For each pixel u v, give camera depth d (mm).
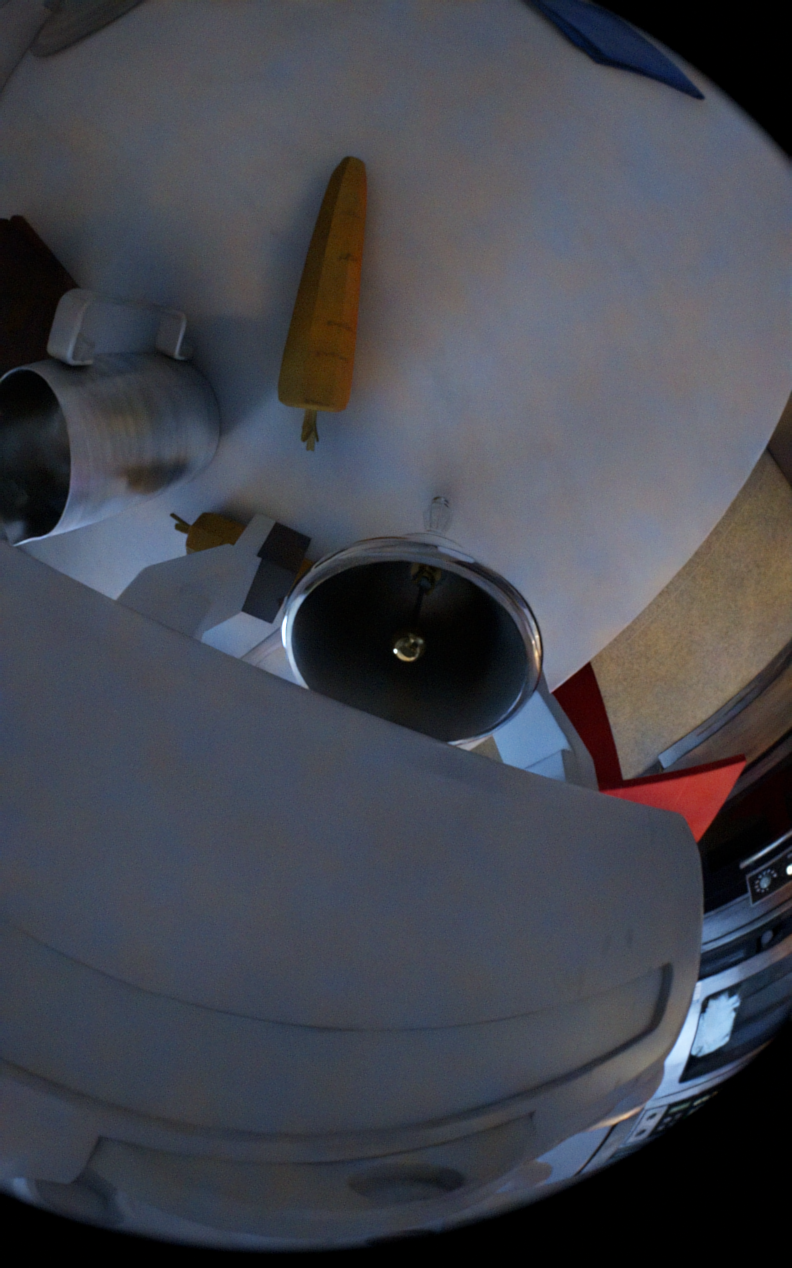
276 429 177
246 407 177
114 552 283
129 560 279
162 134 101
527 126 50
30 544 347
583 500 128
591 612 147
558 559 145
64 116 94
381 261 116
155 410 143
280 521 203
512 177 71
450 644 93
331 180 90
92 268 164
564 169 57
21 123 97
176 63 64
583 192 60
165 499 232
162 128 99
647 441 102
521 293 100
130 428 133
